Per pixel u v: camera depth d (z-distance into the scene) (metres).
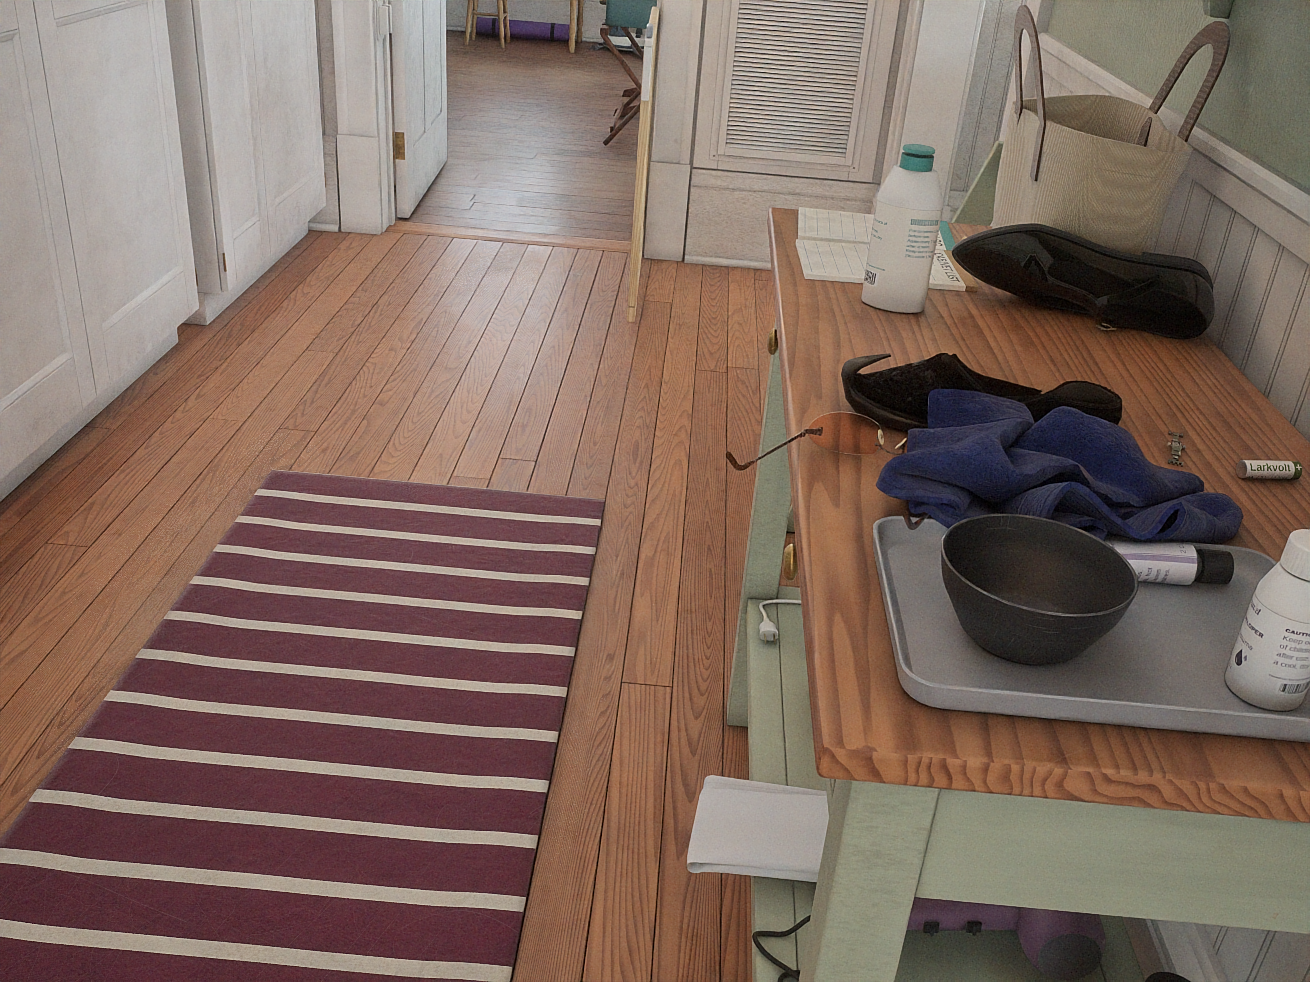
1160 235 1.486
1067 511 0.828
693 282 3.796
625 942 1.516
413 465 2.589
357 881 1.562
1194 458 0.990
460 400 2.897
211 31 2.894
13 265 2.201
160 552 2.219
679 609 2.180
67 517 2.302
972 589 0.676
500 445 2.702
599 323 3.419
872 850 0.703
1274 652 0.669
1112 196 1.277
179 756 1.742
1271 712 0.684
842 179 3.841
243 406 2.781
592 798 1.737
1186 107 1.441
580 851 1.645
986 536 0.753
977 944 1.246
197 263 3.112
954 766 0.639
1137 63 1.621
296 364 3.013
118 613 2.045
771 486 1.698
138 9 2.589
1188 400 1.100
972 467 0.822
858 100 3.713
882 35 3.633
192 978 1.416
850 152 3.788
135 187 2.648
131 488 2.415
